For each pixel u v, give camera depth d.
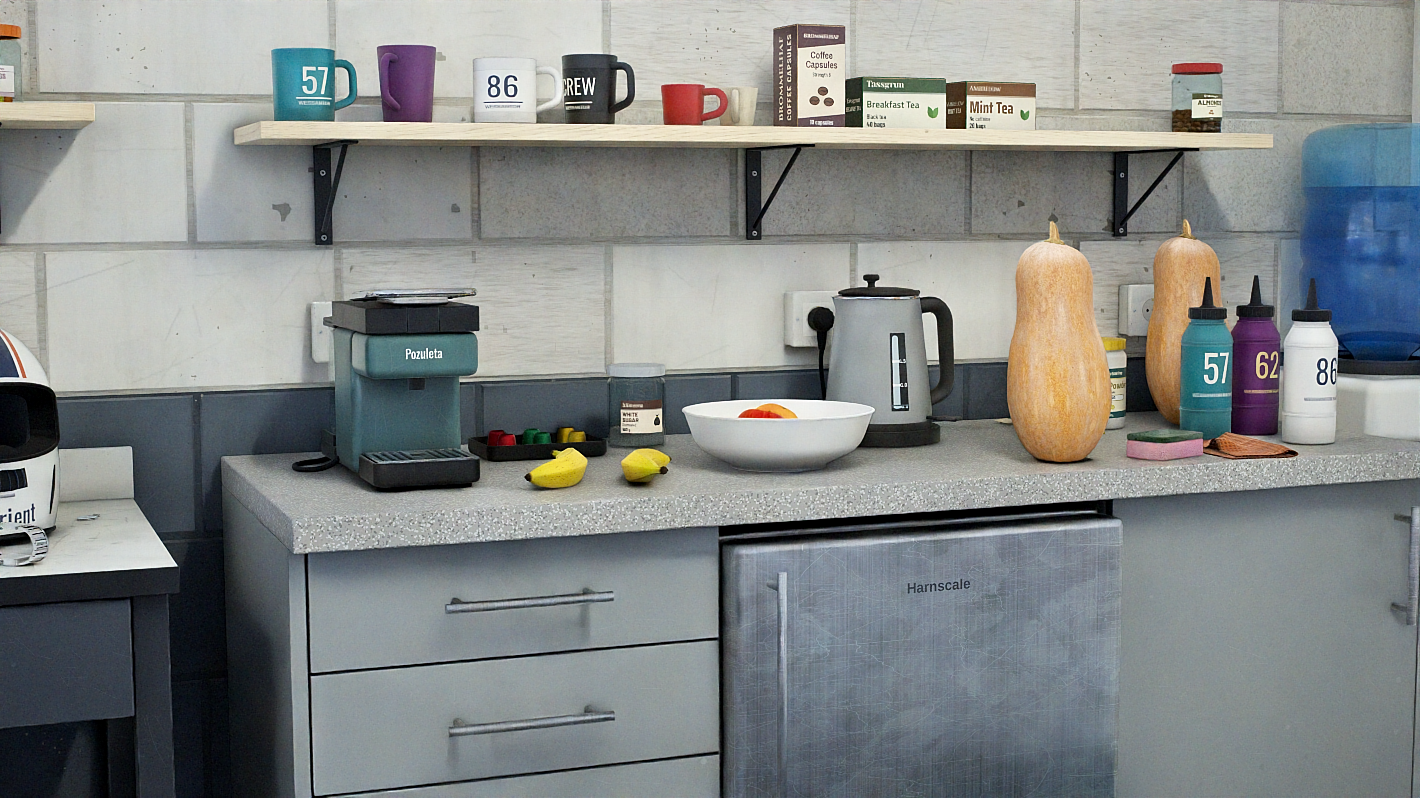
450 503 2.257
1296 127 3.312
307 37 2.698
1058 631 2.520
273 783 2.367
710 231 2.942
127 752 2.644
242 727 2.611
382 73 2.557
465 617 2.271
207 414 2.696
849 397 2.781
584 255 2.873
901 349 2.772
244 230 2.692
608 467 2.567
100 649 2.129
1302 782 2.737
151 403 2.667
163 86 2.634
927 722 2.461
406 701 2.254
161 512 2.685
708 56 2.915
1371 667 2.763
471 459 2.374
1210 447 2.722
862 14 3.000
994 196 3.112
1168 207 3.232
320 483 2.427
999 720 2.500
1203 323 2.829
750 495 2.344
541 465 2.358
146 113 2.630
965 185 3.095
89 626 2.122
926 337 3.090
